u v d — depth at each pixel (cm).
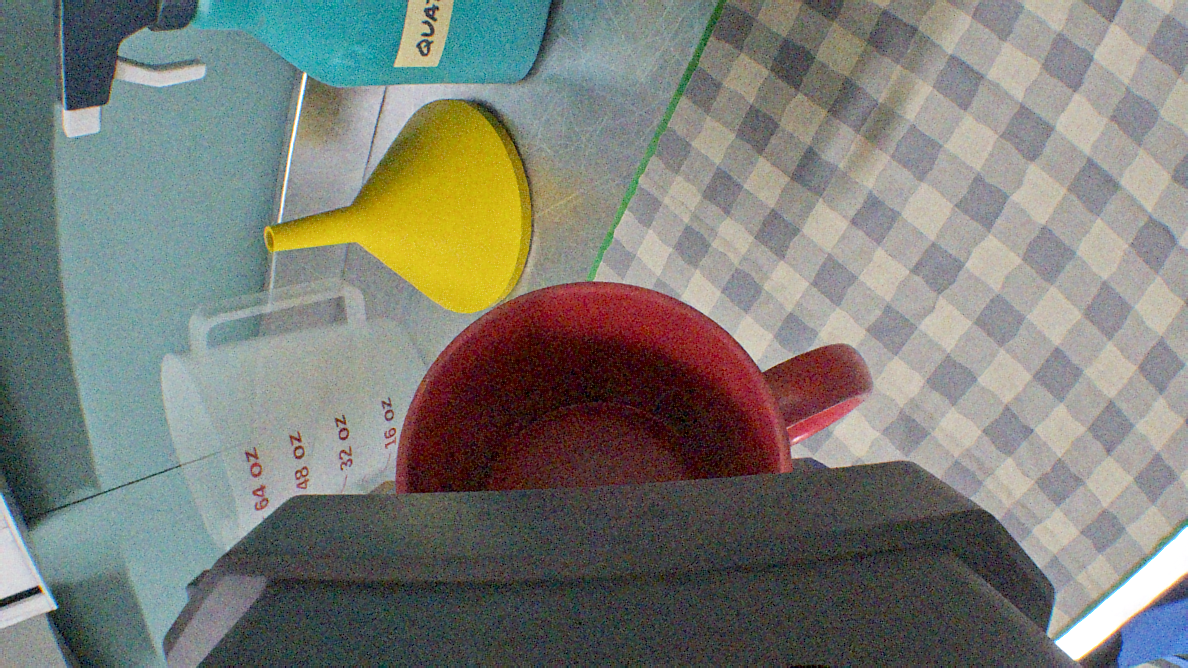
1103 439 23.1
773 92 29.7
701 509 8.4
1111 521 23.2
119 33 21.8
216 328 54.0
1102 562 23.6
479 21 33.4
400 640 6.0
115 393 49.3
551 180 39.8
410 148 40.9
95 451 50.9
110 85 22.7
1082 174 21.8
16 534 37.6
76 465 49.8
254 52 40.6
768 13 28.8
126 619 68.4
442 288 43.6
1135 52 18.8
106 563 60.1
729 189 32.4
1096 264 22.2
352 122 48.1
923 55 24.9
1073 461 24.2
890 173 27.1
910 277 27.6
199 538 70.3
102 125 35.3
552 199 40.1
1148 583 22.0
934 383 27.9
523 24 35.6
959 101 24.4
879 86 26.5
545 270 41.9
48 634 51.0
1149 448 21.6
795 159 29.8
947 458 28.2
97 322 44.0
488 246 41.2
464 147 40.3
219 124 42.3
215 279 50.7
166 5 22.5
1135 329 21.5
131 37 33.2
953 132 25.0
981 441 27.0
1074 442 24.1
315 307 58.2
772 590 6.6
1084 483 24.0
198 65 26.0
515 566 7.3
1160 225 19.9
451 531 8.1
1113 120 20.3
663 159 34.4
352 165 50.8
